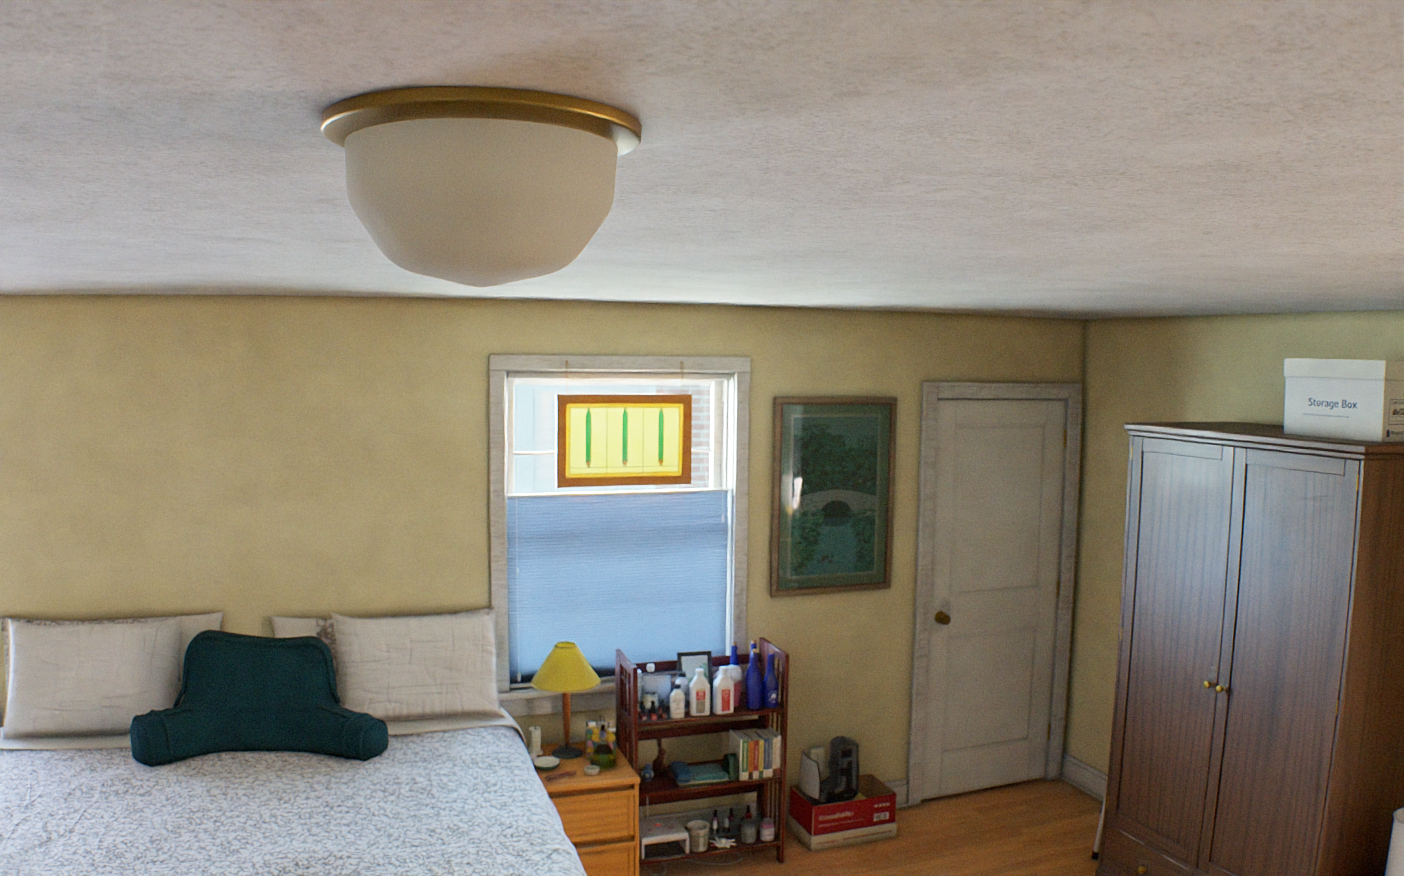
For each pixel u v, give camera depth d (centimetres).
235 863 263.1
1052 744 529.3
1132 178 126.4
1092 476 515.7
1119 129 100.0
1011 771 524.1
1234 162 112.6
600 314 434.4
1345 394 321.6
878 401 477.8
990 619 511.9
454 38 74.5
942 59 79.0
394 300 405.4
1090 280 282.2
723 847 434.1
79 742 336.7
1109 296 343.9
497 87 89.1
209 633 352.8
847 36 74.0
